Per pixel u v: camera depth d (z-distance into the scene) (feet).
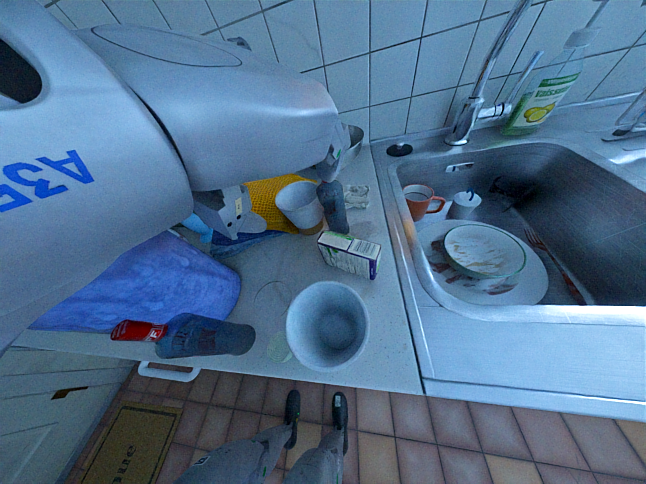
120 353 0.899
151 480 2.588
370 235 1.016
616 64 1.147
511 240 1.146
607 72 1.181
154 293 0.573
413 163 1.433
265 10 1.050
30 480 2.535
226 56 0.197
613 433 2.017
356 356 0.439
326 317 0.756
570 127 1.242
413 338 0.674
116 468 2.756
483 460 2.094
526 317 0.648
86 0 1.061
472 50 1.135
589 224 1.042
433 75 1.248
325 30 1.102
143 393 3.358
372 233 1.022
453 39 1.100
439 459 2.166
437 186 1.590
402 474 2.157
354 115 1.493
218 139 0.170
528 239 1.327
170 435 2.863
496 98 1.335
